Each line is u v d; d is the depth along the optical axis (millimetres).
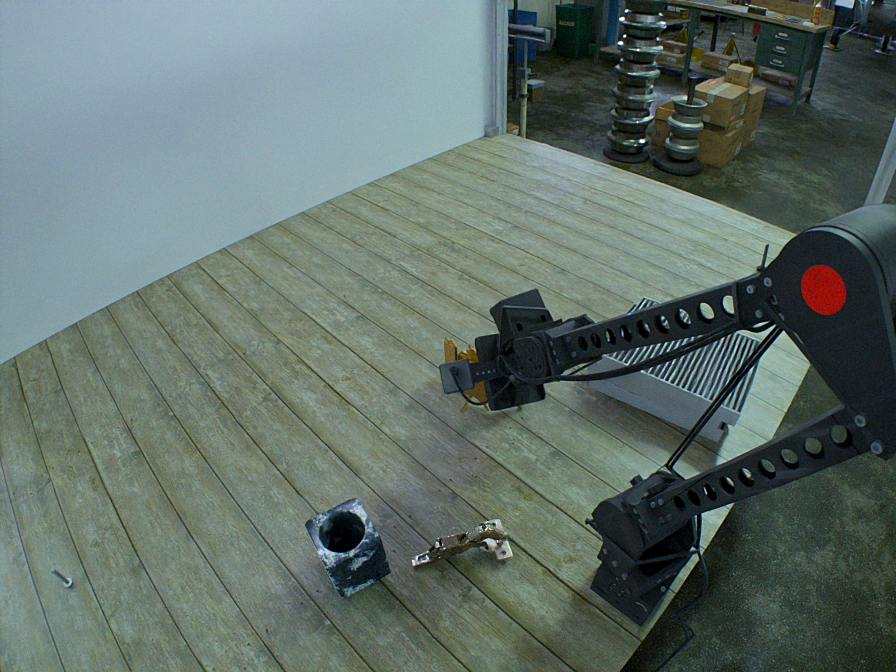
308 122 1377
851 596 1221
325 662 593
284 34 1205
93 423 900
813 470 327
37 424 897
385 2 1357
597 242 1309
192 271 1284
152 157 1118
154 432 884
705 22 8817
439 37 1549
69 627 605
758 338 1014
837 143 3894
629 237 1324
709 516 724
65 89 908
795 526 1416
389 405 922
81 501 768
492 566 689
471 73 1716
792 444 340
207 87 1134
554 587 661
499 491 781
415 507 765
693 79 3006
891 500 1433
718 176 3292
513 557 698
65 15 839
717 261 1232
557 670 578
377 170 1629
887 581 1234
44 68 858
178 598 652
